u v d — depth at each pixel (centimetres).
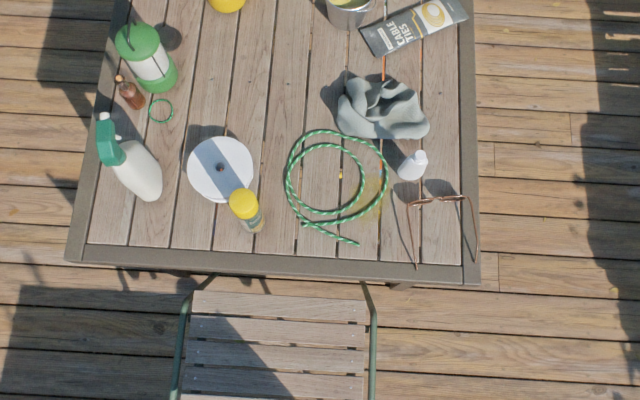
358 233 111.1
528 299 180.9
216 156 111.3
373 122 114.1
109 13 209.6
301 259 109.2
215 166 111.5
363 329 133.9
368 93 118.8
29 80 201.8
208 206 112.1
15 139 193.8
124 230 110.3
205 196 112.7
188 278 180.6
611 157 196.3
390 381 172.5
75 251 108.8
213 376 130.1
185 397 128.6
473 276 108.9
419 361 174.4
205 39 123.5
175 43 122.4
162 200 112.3
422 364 174.1
